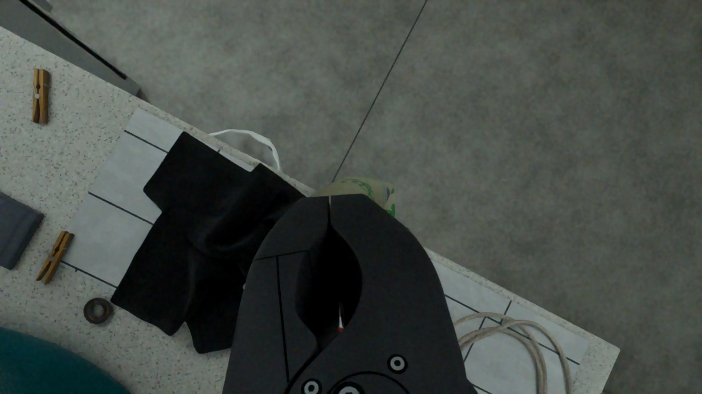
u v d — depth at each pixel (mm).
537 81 1545
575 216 1540
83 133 539
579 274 1534
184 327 542
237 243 524
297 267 129
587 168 1550
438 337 107
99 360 532
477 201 1510
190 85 1437
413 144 1497
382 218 151
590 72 1564
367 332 109
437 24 1520
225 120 1443
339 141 1475
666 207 1571
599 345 589
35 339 506
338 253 155
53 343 528
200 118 1436
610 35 1575
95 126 541
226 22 1455
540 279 1521
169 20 1438
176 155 544
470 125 1518
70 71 541
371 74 1493
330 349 106
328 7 1487
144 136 543
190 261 528
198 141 547
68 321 530
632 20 1585
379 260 129
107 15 1421
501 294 580
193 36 1443
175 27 1439
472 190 1510
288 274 126
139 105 546
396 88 1499
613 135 1563
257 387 99
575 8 1567
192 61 1440
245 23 1460
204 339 528
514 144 1530
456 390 96
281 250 137
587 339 588
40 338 527
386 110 1493
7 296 525
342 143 1475
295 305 117
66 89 539
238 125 1446
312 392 97
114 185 538
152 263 533
